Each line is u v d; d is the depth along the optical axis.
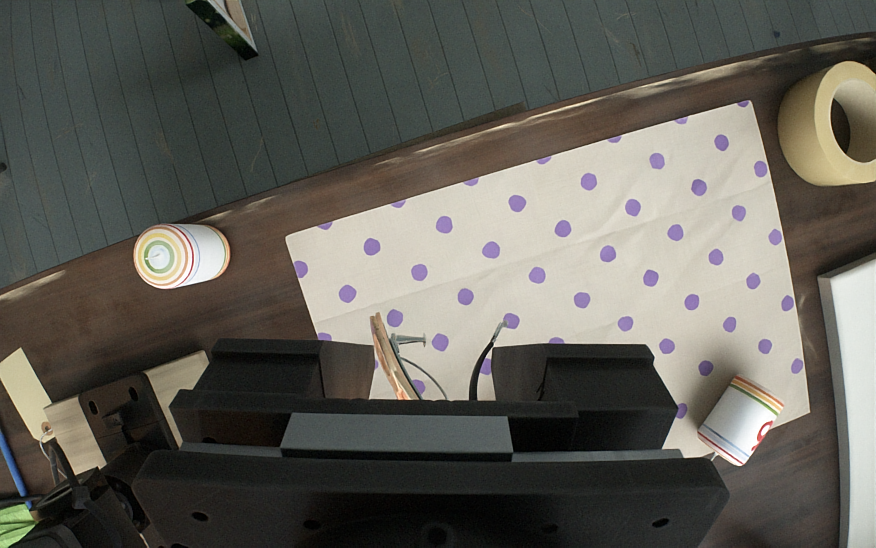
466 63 1.092
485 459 0.076
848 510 0.419
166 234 0.318
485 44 1.088
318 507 0.070
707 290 0.404
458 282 0.398
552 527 0.074
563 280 0.400
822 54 0.385
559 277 0.400
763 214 0.398
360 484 0.069
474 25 1.083
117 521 0.283
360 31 1.078
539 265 0.398
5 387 0.400
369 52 1.084
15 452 0.407
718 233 0.399
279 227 0.391
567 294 0.402
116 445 0.382
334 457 0.075
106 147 1.090
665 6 1.086
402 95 1.096
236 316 0.398
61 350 0.398
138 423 0.381
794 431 0.422
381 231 0.393
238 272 0.394
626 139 0.389
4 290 0.391
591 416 0.089
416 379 0.406
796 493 0.430
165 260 0.319
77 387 0.402
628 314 0.404
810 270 0.406
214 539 0.076
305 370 0.097
